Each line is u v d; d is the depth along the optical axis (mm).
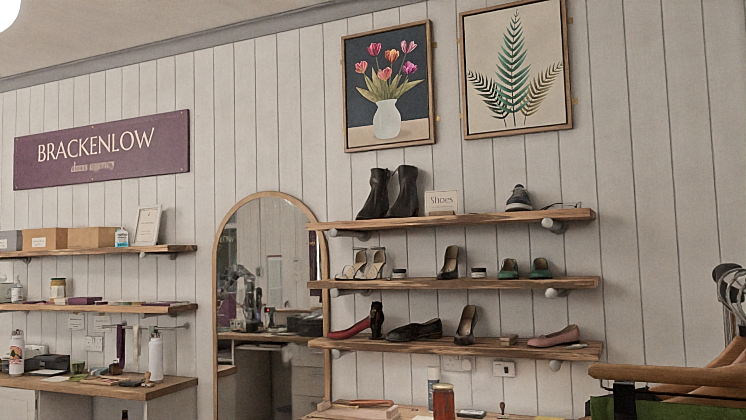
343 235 2602
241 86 3181
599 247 2381
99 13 2973
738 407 643
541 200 2486
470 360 2556
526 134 2528
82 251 3295
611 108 2391
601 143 2399
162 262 3346
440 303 2646
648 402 609
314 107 2981
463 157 2640
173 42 3352
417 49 2729
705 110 2249
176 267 3301
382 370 2746
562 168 2458
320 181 2942
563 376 2410
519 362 2487
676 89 2295
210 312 3183
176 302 3147
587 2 2453
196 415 3173
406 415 2509
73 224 3668
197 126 3294
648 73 2340
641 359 2293
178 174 3333
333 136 2925
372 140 2800
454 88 2676
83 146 3638
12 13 1778
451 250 2605
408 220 2418
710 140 2237
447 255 2596
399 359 2713
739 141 2196
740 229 2179
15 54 3522
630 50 2373
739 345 718
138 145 3444
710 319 2204
